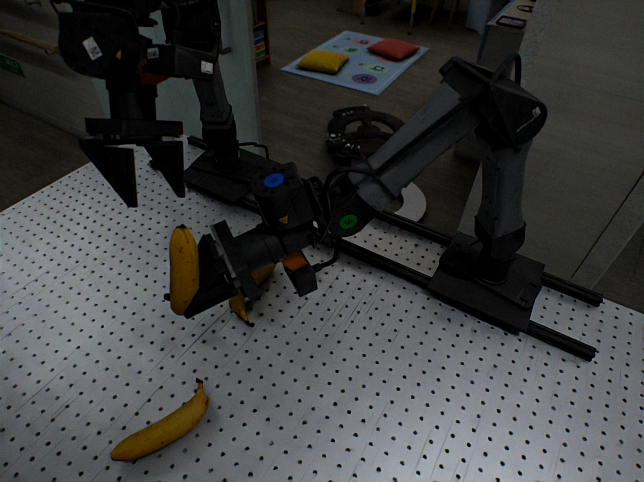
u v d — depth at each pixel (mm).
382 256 847
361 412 637
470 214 1377
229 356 700
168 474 567
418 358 705
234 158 996
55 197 990
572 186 1149
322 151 2542
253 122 1629
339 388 664
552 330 728
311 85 3213
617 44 907
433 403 649
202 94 832
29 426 607
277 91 3124
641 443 610
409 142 488
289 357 701
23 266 831
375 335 736
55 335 719
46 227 915
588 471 581
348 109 2644
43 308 759
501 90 459
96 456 584
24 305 763
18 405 629
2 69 2621
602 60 939
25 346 702
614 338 742
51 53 2114
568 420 633
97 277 816
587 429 624
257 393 654
